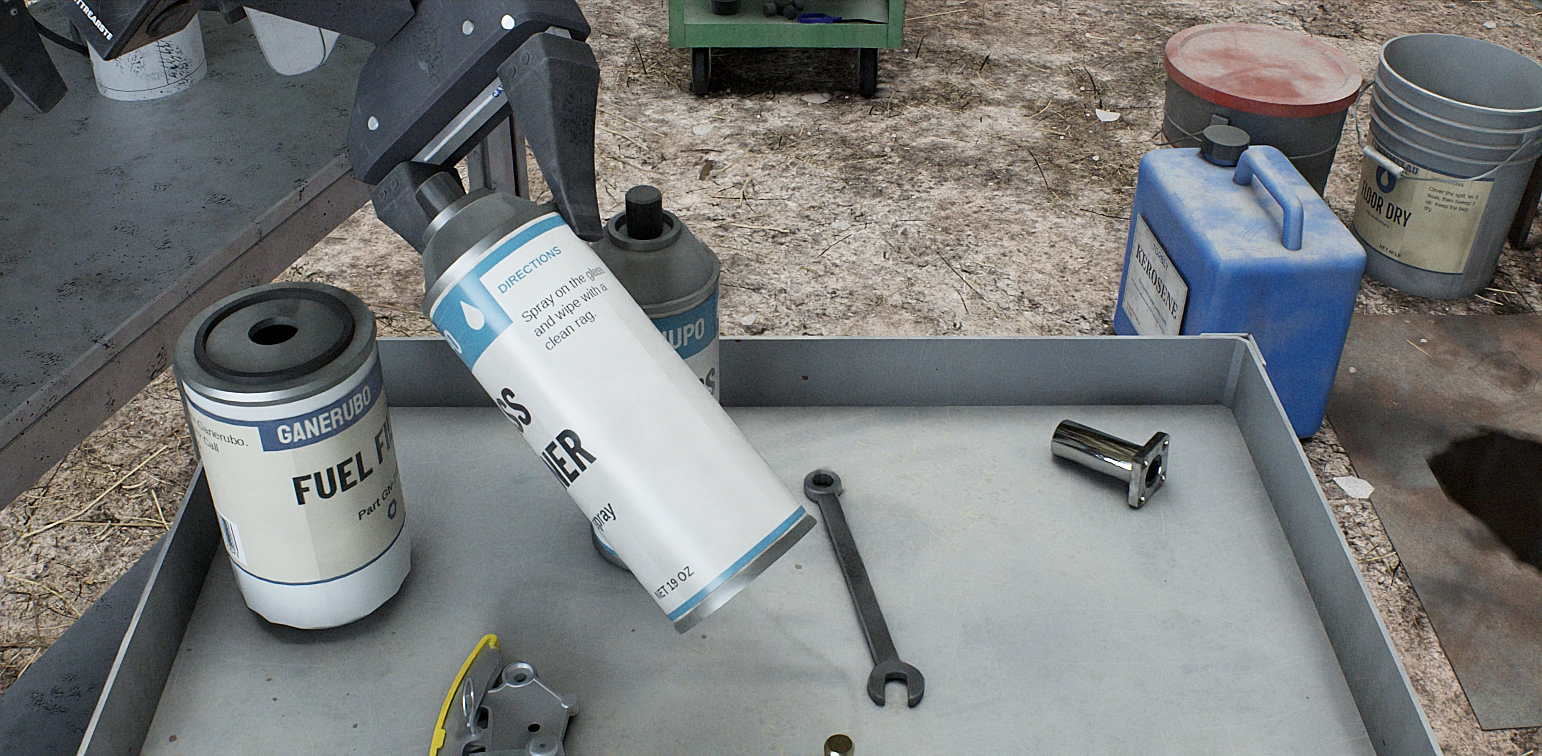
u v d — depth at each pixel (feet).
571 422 1.741
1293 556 2.426
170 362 3.112
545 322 1.742
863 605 2.309
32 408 2.739
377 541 2.209
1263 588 2.365
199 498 2.349
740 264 8.238
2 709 4.465
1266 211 6.593
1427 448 6.909
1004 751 2.096
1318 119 7.294
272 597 2.203
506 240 1.757
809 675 2.217
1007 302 7.943
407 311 7.825
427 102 1.926
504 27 1.841
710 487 1.730
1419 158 7.613
